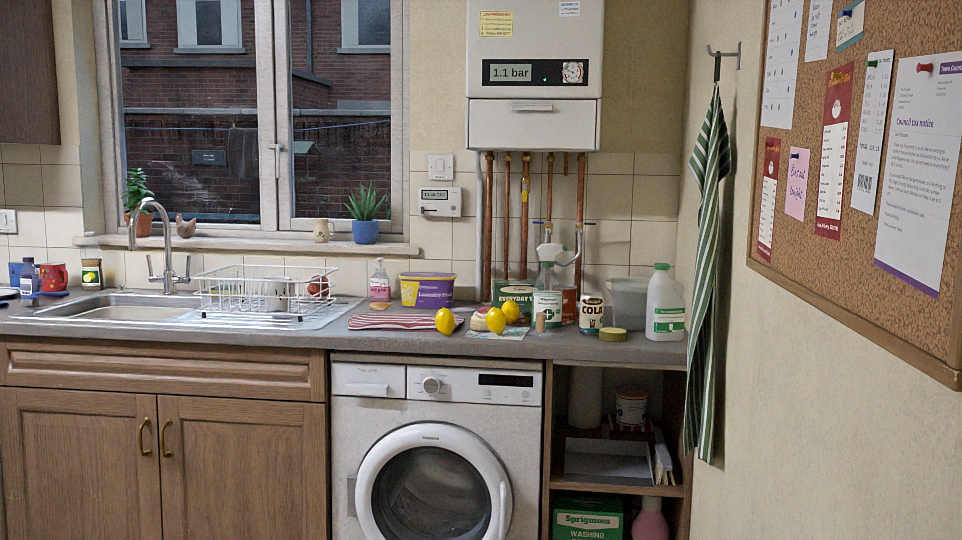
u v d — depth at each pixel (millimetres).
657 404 2593
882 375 818
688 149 2313
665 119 2465
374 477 2117
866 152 837
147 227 2780
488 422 2097
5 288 2633
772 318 1274
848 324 864
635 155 2486
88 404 2220
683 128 2440
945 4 672
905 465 756
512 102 2234
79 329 2167
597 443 2285
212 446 2191
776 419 1230
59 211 2767
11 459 2277
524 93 2226
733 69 1671
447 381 2091
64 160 2737
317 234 2685
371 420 2139
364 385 2105
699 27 2180
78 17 2701
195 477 2212
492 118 2247
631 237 2525
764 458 1297
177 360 2173
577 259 2504
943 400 684
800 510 1090
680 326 2062
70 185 2748
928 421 711
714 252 1608
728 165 1633
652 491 2050
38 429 2253
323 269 2674
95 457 2242
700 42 2151
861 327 825
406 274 2501
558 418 2605
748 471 1409
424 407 2114
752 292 1422
